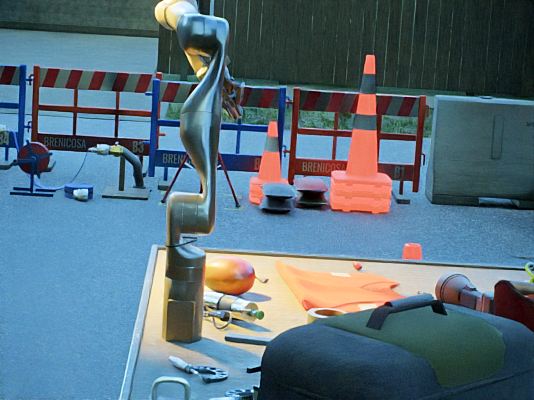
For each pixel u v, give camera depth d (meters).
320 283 4.053
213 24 3.484
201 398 3.033
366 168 10.780
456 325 2.593
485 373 2.543
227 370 3.237
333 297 3.906
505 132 11.289
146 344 3.396
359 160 10.777
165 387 3.090
